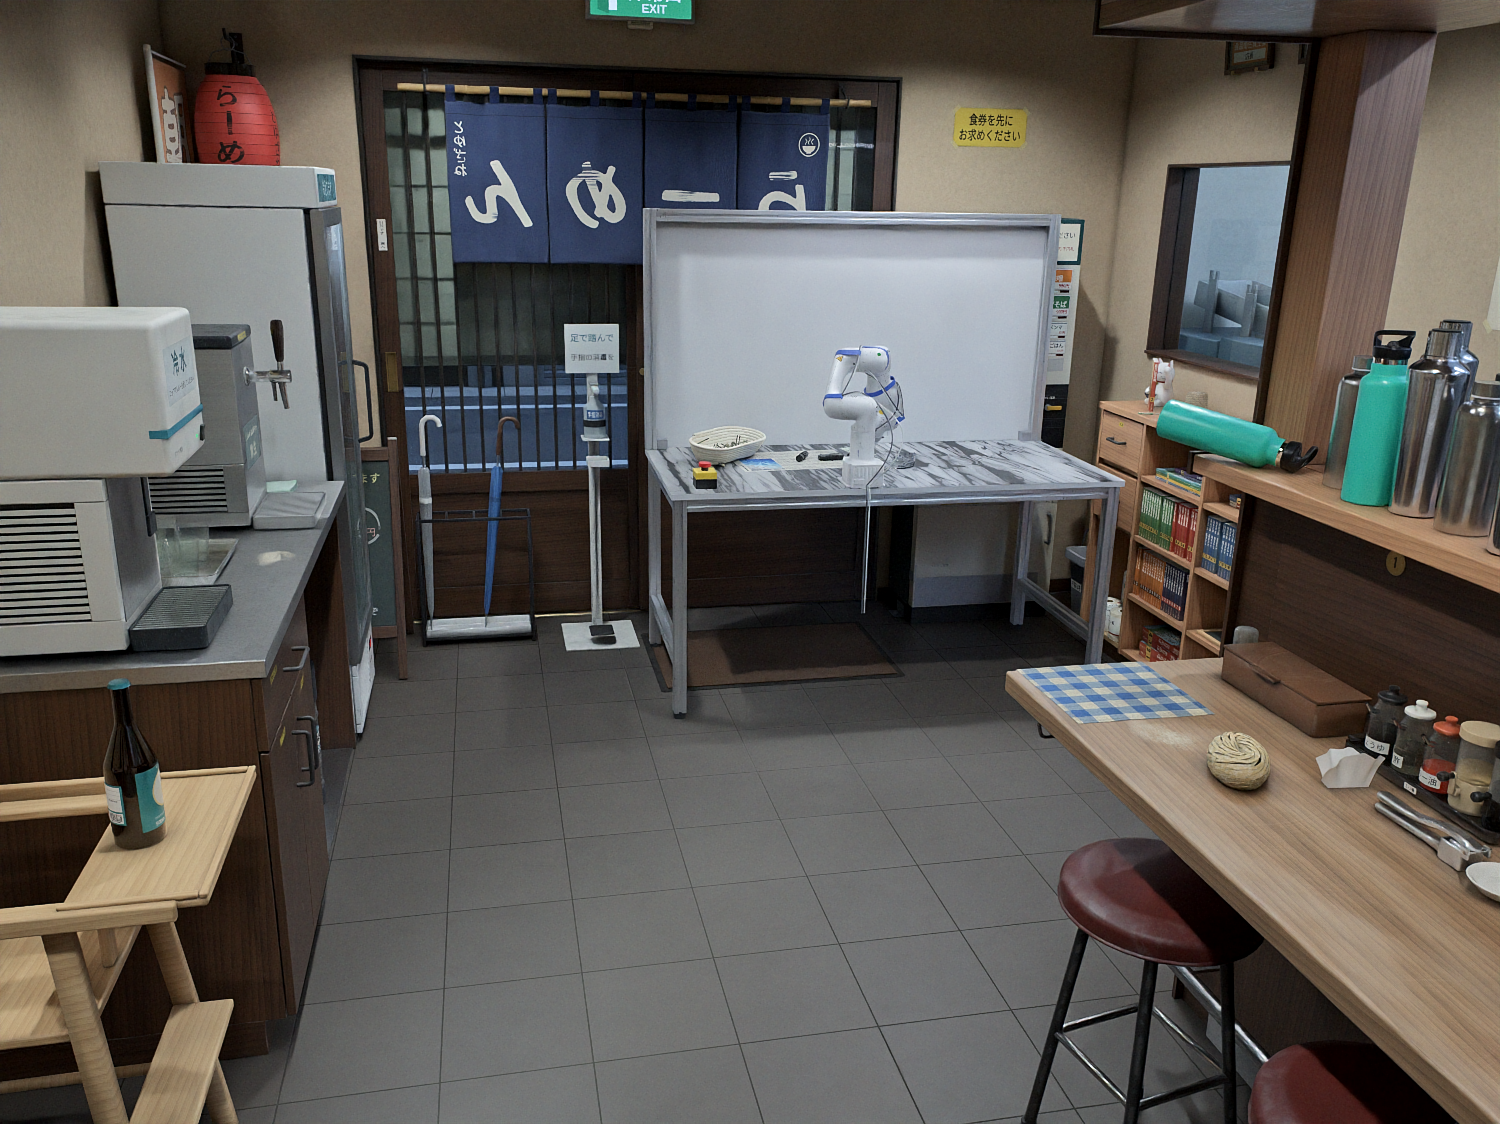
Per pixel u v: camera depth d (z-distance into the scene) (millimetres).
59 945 1702
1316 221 2154
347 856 3208
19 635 2194
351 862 3180
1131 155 4877
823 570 5218
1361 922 1476
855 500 3972
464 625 4779
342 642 3708
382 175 4435
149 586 2401
